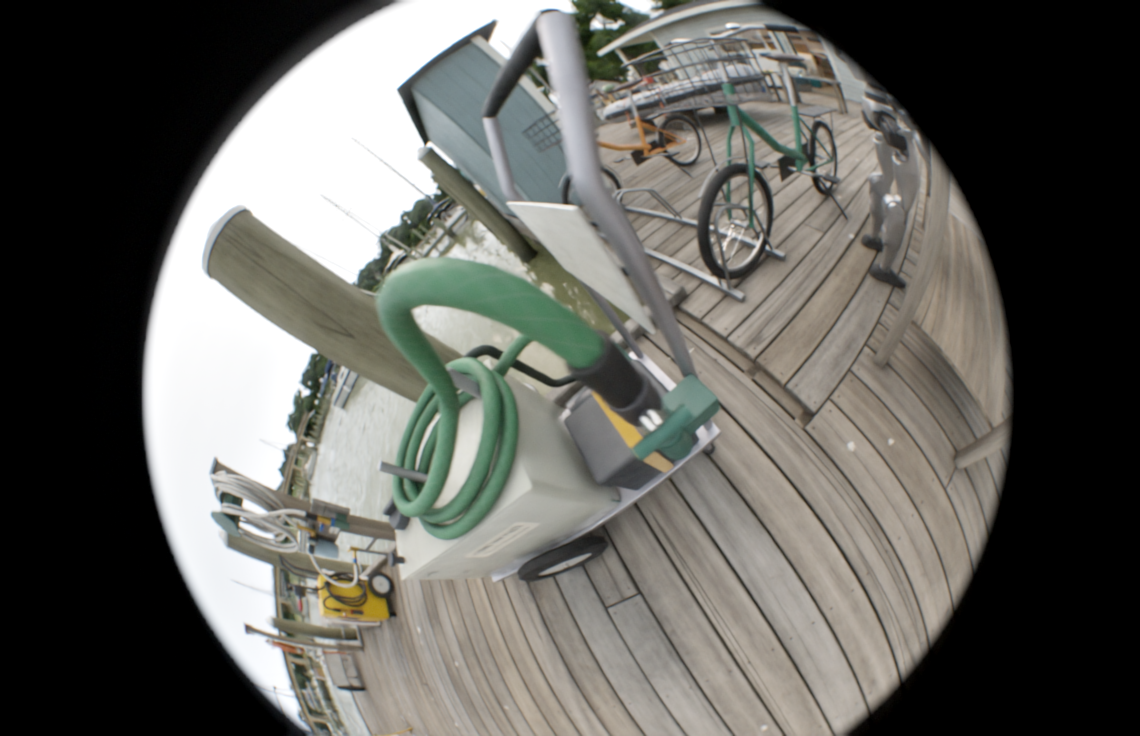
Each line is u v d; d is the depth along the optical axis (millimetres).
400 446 561
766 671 309
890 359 439
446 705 671
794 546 479
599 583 747
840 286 625
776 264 833
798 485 547
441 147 2259
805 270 740
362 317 673
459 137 1430
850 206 617
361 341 686
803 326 695
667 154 1339
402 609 1240
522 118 1323
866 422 463
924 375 320
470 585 1025
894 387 412
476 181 2990
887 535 289
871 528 339
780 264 821
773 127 1197
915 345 361
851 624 227
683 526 698
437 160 2275
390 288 128
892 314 448
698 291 1019
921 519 210
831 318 629
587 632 671
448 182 2599
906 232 358
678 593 603
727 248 1014
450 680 775
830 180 521
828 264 675
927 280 149
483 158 1642
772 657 330
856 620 222
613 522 827
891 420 398
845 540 384
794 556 465
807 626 325
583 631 679
